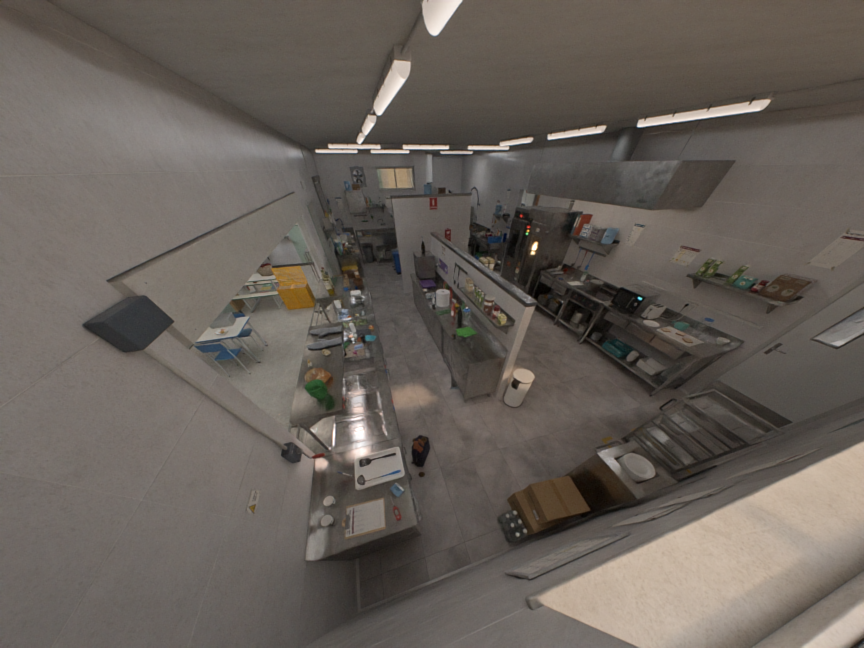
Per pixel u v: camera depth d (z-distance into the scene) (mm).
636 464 1671
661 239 3285
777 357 2553
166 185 949
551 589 441
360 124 2667
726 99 1775
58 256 560
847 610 383
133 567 553
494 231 7291
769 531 507
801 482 584
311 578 1269
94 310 604
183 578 652
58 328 528
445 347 3612
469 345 2884
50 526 448
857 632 364
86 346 571
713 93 1631
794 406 2523
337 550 1349
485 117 2355
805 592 434
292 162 3491
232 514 867
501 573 979
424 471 2584
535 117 2379
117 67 859
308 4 703
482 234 7273
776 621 407
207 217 1160
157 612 577
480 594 729
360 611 1763
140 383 668
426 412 3205
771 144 2271
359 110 2014
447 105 1879
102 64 802
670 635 396
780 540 495
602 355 4134
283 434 1353
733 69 1220
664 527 658
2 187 497
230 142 1619
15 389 448
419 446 2360
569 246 4777
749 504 547
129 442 607
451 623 539
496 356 2713
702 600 428
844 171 1971
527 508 2025
